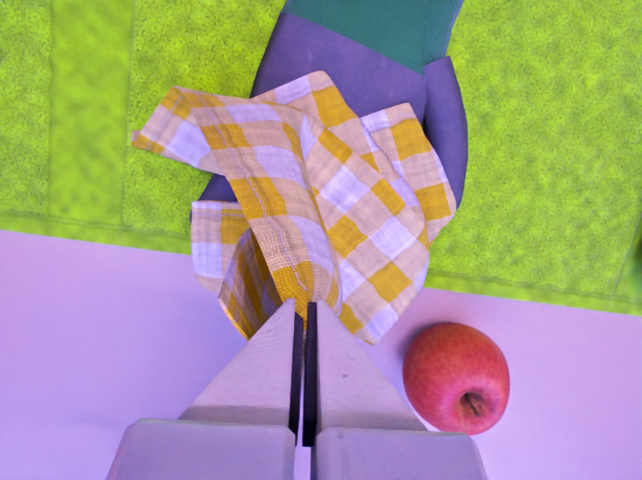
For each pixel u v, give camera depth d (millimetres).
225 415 64
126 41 222
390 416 67
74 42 220
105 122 232
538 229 270
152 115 213
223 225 227
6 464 289
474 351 242
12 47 218
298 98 214
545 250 274
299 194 141
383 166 220
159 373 279
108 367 275
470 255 271
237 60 229
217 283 230
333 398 70
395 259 231
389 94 220
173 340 274
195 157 223
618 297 288
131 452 54
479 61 239
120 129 234
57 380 275
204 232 223
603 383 311
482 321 288
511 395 307
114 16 219
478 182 258
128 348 273
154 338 272
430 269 271
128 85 228
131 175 241
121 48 223
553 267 278
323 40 209
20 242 249
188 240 253
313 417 74
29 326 264
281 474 54
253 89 223
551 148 256
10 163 234
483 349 244
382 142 224
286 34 211
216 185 228
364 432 60
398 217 219
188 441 56
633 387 314
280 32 212
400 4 210
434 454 58
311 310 96
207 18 222
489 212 264
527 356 299
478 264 273
